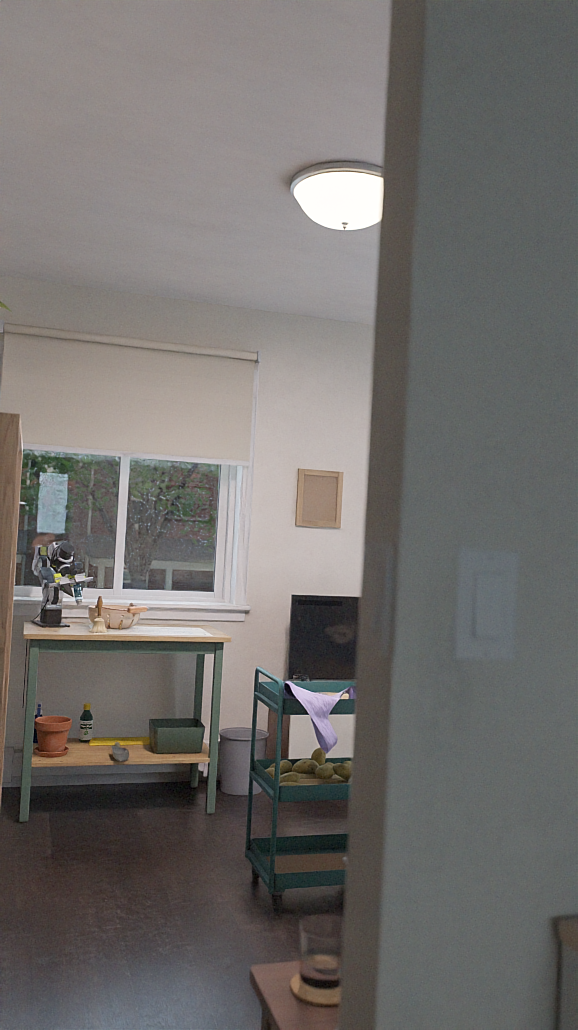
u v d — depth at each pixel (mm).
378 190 2754
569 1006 875
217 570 4585
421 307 865
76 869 3161
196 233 3407
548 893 902
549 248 908
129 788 4182
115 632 3811
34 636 3612
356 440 4647
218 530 4588
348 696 3167
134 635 3741
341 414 4624
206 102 2373
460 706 874
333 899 3016
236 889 3057
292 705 2881
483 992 879
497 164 891
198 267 3839
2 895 2910
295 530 4544
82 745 3974
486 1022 880
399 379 879
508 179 895
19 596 4250
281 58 2137
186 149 2669
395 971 851
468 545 878
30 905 2844
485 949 880
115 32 2065
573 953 873
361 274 3815
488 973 881
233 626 4443
